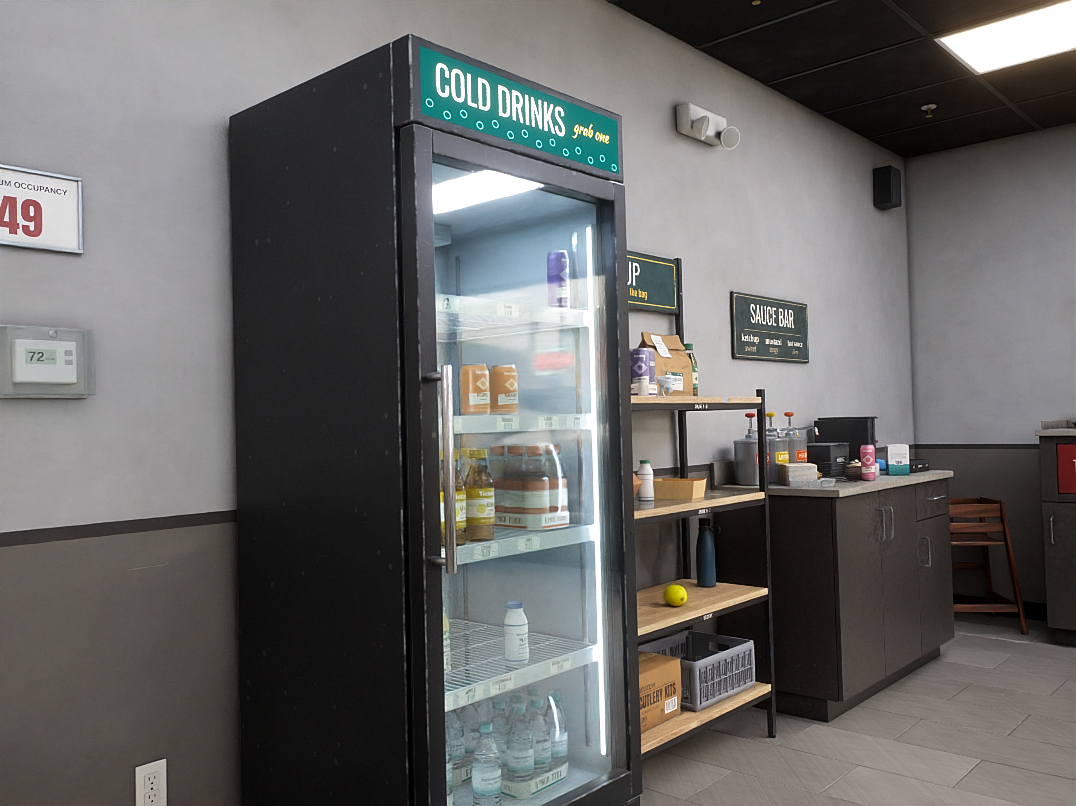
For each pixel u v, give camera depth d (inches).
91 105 80.45
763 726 140.59
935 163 222.10
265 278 84.65
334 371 77.53
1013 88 179.78
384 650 73.03
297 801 81.06
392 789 72.33
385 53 72.97
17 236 75.38
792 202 180.71
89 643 78.69
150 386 83.39
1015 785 116.69
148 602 82.57
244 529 87.05
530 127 81.11
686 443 146.19
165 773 83.00
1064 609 182.69
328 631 78.05
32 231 76.24
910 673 167.32
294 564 81.47
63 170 78.51
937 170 221.79
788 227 179.06
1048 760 124.63
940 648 184.50
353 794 75.68
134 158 83.09
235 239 88.15
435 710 70.30
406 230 71.38
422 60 71.88
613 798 86.28
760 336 167.90
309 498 79.95
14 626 74.44
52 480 76.93
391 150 72.48
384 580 73.04
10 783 73.87
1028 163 208.59
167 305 84.86
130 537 81.57
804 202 184.67
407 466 71.90
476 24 116.48
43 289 76.95
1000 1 141.67
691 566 149.05
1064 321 203.72
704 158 156.60
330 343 77.91
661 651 136.89
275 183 83.52
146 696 82.16
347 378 76.31
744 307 163.88
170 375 84.82
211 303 88.11
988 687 157.88
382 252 73.24
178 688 84.37
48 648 76.27
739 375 162.86
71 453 78.13
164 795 82.87
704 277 155.25
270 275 84.09
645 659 122.75
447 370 69.34
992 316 213.52
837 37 153.00
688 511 120.80
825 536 141.28
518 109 80.02
